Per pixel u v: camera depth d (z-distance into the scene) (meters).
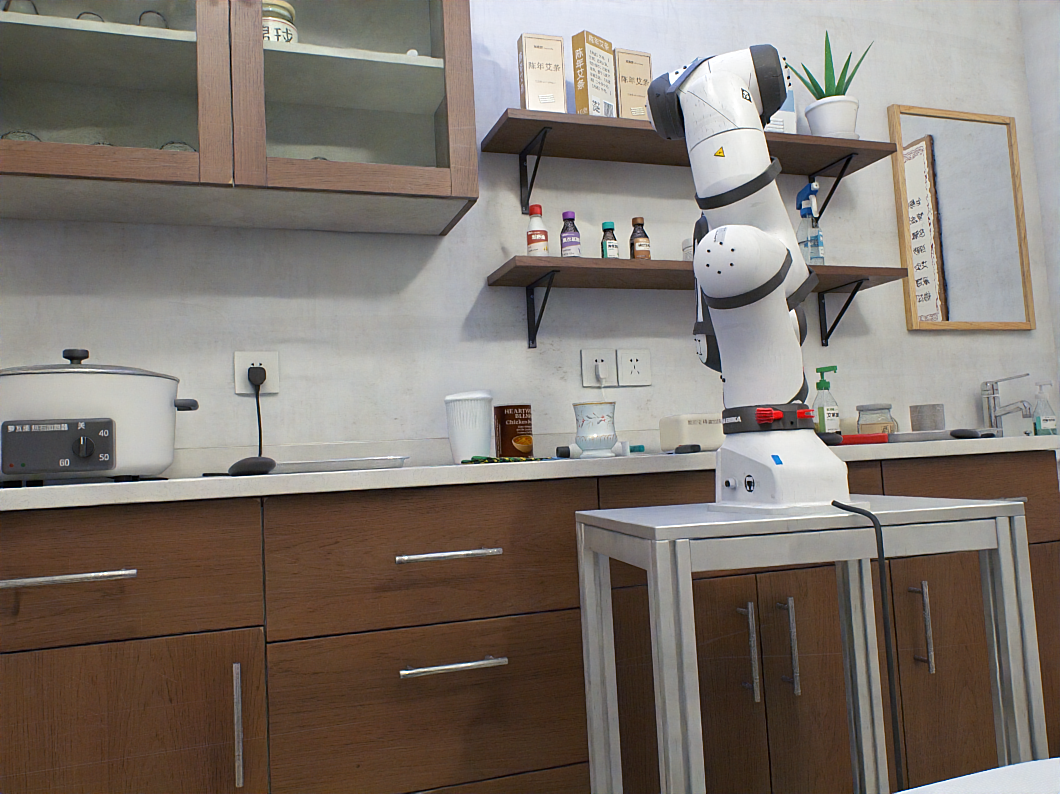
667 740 0.959
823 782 1.556
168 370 1.711
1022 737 1.031
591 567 1.313
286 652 1.278
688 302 2.113
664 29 2.165
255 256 1.787
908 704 1.632
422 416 1.870
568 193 2.035
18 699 1.162
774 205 1.230
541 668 1.404
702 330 1.427
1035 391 2.457
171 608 1.233
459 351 1.911
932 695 1.652
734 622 1.527
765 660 1.541
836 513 1.033
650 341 2.069
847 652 1.399
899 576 1.653
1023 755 1.029
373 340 1.851
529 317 1.967
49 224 1.666
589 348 2.015
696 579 1.521
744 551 0.994
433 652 1.349
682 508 1.288
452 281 1.921
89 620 1.198
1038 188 2.534
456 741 1.348
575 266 1.800
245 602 1.266
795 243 1.247
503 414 1.686
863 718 1.367
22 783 1.154
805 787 1.543
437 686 1.346
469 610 1.374
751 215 1.242
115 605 1.210
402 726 1.323
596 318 2.028
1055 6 2.470
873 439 1.767
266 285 1.789
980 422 2.380
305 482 1.291
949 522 1.043
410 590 1.347
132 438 1.376
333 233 1.844
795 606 1.571
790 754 1.539
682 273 1.916
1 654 1.161
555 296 1.999
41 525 1.190
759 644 1.540
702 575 1.516
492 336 1.939
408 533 1.354
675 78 1.339
